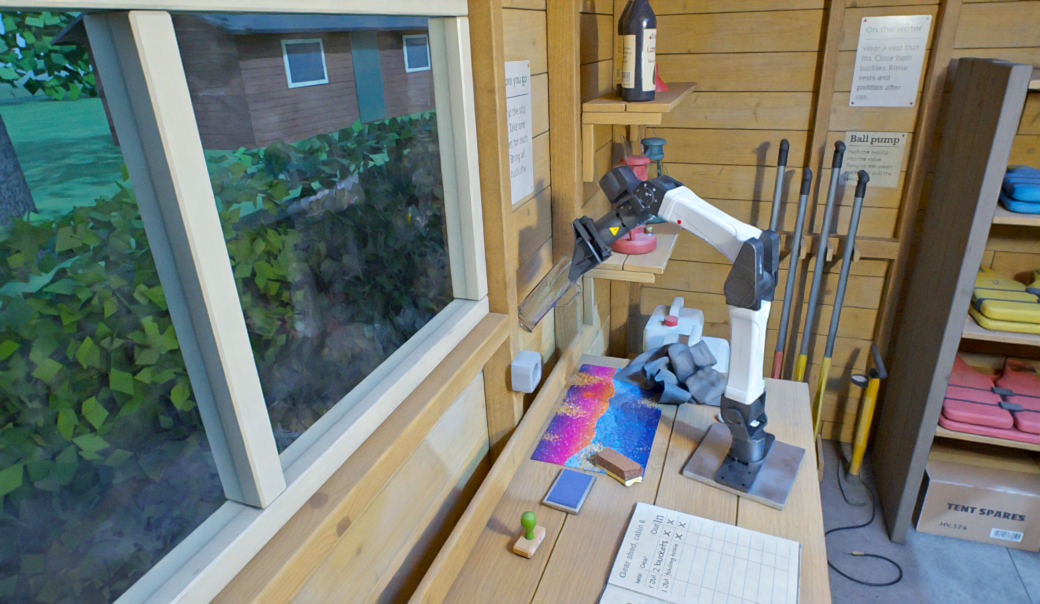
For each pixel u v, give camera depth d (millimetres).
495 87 1031
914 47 2049
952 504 2124
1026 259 2186
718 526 1075
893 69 2094
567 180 1562
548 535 1087
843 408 2639
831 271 2432
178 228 534
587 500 1165
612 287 2430
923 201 2224
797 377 2433
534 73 1392
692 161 2447
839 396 2624
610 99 1595
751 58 2231
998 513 2086
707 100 2339
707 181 2458
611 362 1646
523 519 1034
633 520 1095
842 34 2106
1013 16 1932
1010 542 2115
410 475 1026
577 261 1248
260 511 660
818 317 2521
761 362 1148
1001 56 1982
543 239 1577
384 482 813
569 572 1010
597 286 2218
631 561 1009
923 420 1958
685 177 2481
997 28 1957
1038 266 2181
